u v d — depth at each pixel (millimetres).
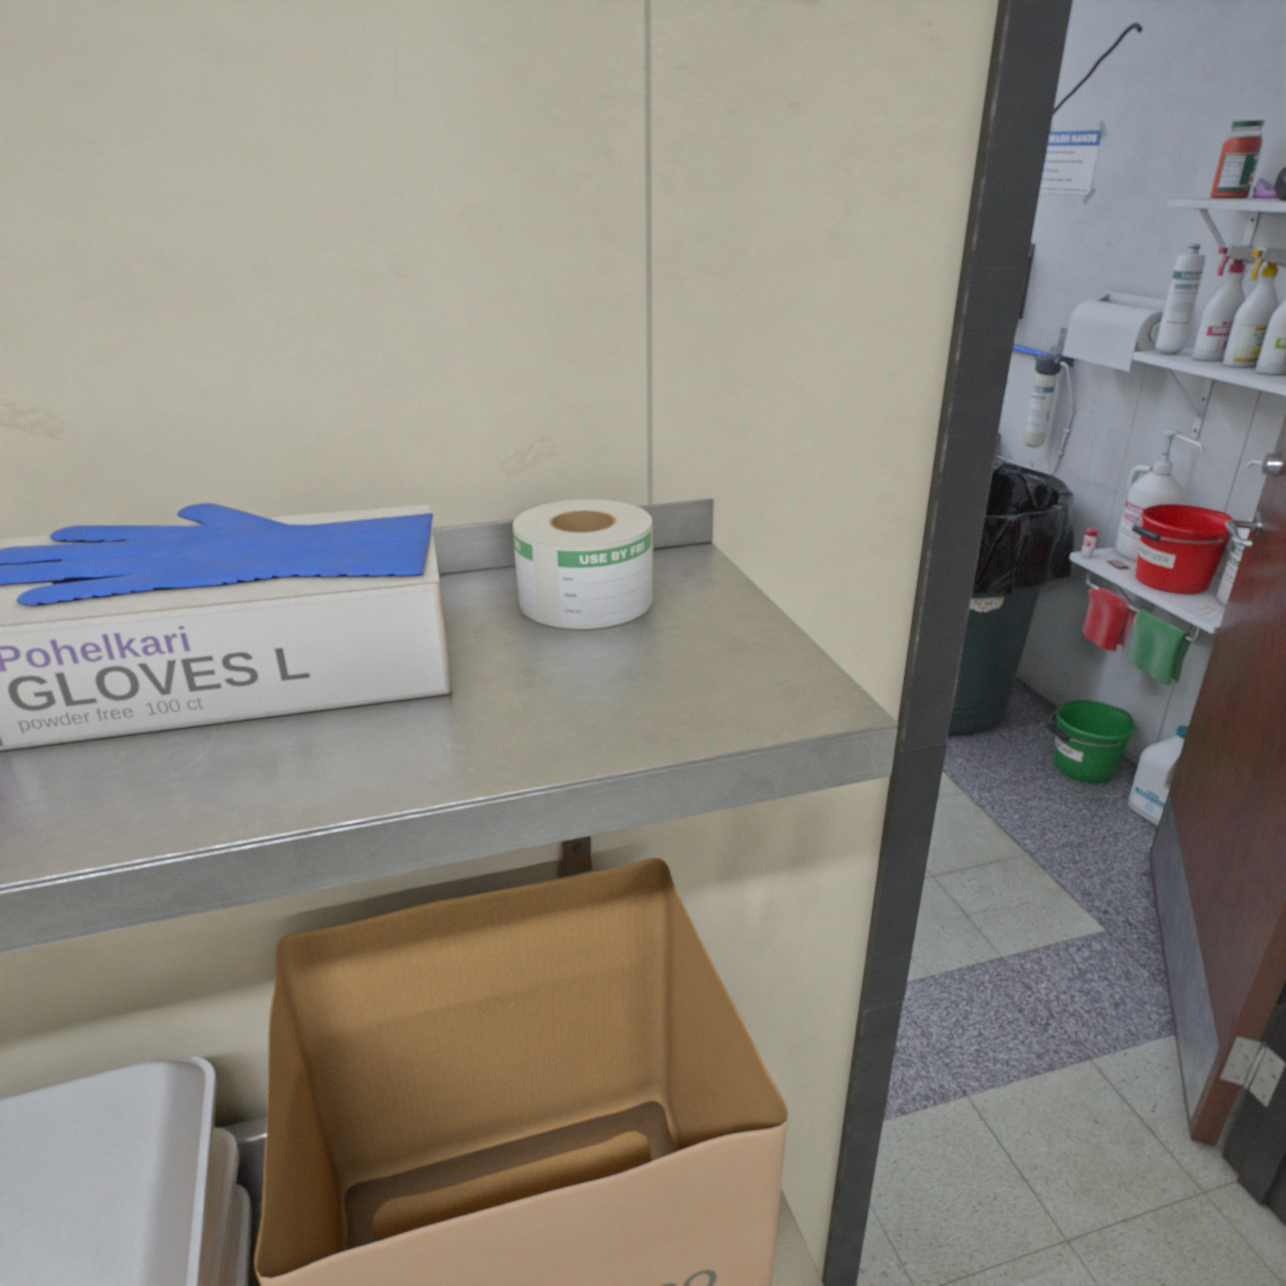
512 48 546
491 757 463
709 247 628
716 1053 721
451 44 536
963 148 649
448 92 546
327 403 601
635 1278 605
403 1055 811
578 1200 548
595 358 639
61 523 587
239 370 578
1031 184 662
